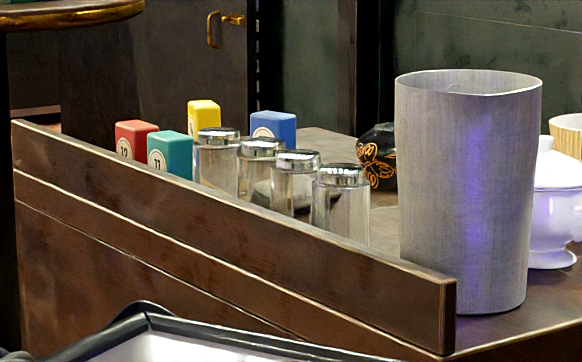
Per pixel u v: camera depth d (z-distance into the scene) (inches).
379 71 137.40
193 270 52.13
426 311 40.65
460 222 43.10
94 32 184.28
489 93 46.48
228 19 147.04
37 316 65.45
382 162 60.35
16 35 252.85
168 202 53.06
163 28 163.12
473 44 127.12
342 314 44.37
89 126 189.38
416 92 42.81
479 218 43.03
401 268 41.41
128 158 56.45
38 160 62.90
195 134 66.34
